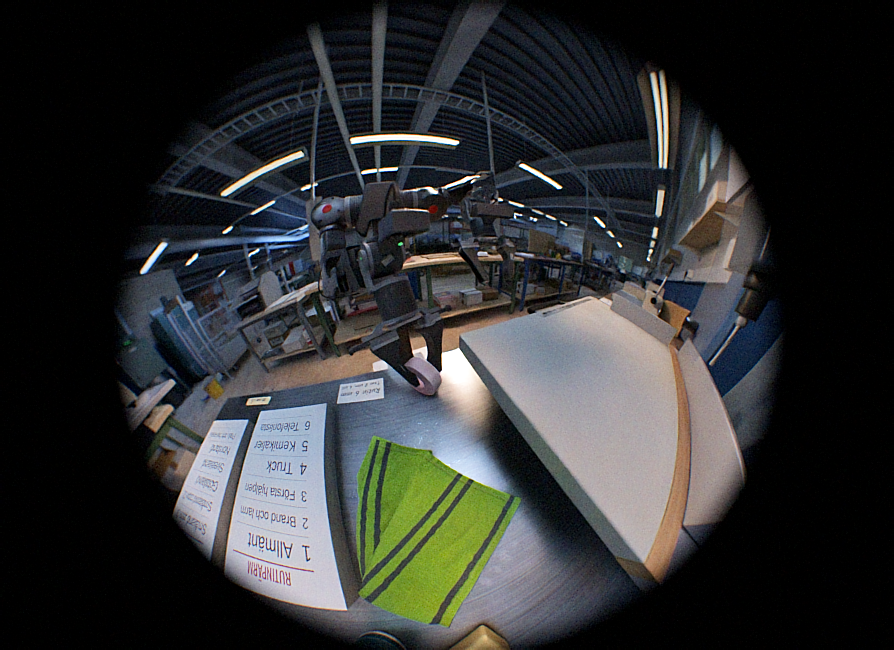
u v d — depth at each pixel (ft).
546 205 22.780
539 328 0.696
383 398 0.807
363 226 0.985
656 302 1.134
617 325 0.674
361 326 5.299
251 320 2.345
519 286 7.594
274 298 3.262
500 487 0.373
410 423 0.680
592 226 26.242
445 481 0.416
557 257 7.486
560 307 0.905
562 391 0.379
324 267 0.906
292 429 0.414
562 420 0.296
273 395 0.620
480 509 0.294
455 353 1.152
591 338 0.588
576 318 0.772
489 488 0.375
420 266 4.506
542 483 0.340
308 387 0.784
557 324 0.720
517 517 0.235
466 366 1.034
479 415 0.716
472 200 0.877
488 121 2.916
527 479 0.378
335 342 4.484
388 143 3.006
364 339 0.592
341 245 0.944
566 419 0.295
